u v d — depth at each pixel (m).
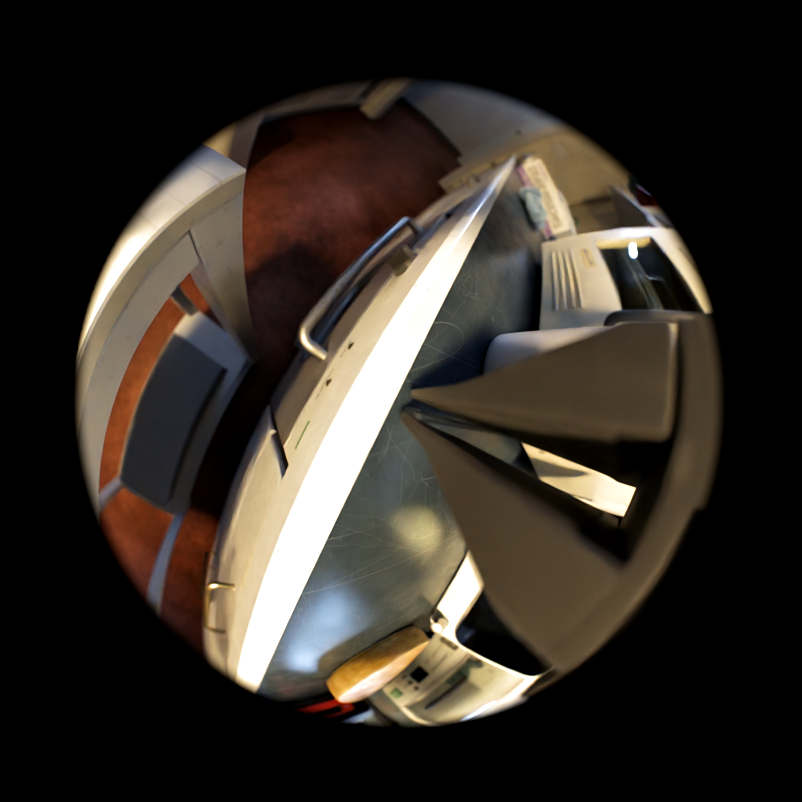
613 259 0.190
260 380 0.710
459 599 0.145
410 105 0.756
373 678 0.067
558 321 0.188
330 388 0.104
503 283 0.164
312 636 0.065
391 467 0.093
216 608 0.160
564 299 0.189
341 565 0.078
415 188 1.093
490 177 0.220
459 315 0.117
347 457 0.078
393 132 0.836
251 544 0.130
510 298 0.176
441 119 0.910
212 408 0.494
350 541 0.081
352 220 0.850
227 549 0.215
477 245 0.130
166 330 0.421
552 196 0.322
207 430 0.485
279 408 0.330
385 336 0.089
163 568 0.173
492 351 0.131
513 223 0.202
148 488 0.274
